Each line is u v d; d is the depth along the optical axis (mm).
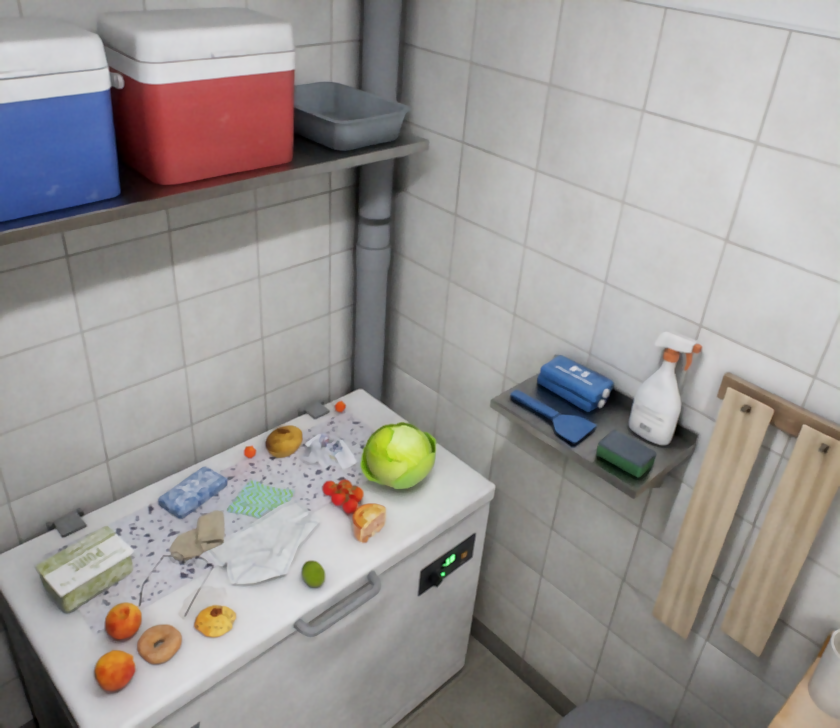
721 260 1558
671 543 1897
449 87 1951
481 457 2343
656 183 1610
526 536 2306
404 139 1834
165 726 1558
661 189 1606
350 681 2034
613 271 1762
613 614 2136
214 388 2181
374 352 2444
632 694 2184
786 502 1561
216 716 1670
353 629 1927
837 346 1442
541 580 2321
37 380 1789
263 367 2282
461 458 2419
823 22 1288
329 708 2017
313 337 2374
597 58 1617
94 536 1753
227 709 1688
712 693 1957
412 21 1972
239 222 1997
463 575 2244
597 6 1579
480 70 1859
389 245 2281
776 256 1472
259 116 1525
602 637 2200
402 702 2327
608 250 1754
